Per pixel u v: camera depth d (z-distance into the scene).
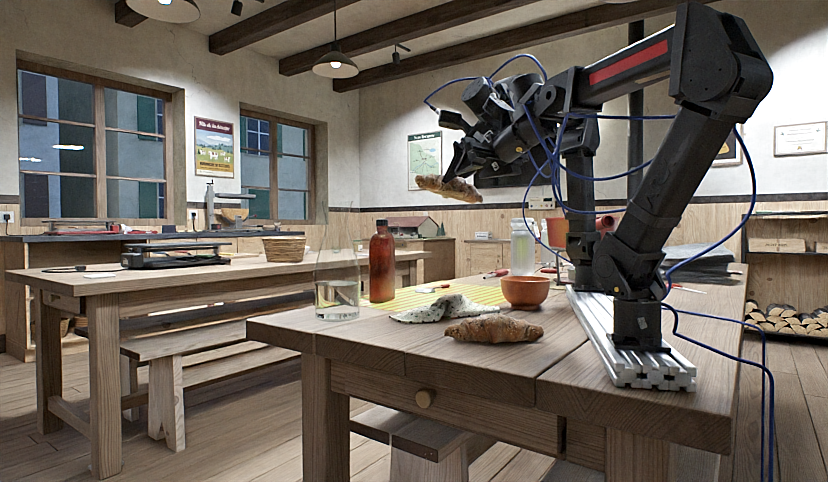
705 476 0.909
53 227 3.583
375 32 4.544
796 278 3.743
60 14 3.730
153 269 2.105
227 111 4.920
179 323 2.412
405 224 5.483
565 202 4.841
